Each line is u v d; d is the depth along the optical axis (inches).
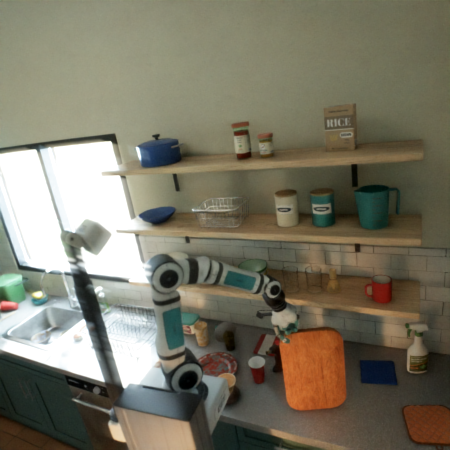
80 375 80.40
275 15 62.54
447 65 54.62
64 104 89.46
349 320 76.22
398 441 54.63
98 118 86.48
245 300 86.04
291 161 58.53
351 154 56.05
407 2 53.97
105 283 105.50
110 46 78.35
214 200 80.73
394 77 58.29
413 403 60.60
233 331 82.56
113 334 92.96
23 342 94.74
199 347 83.14
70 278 111.69
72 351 88.62
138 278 85.19
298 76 64.44
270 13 62.76
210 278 46.52
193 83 73.26
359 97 61.50
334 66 61.47
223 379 52.25
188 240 86.79
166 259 43.81
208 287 76.25
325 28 60.02
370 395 63.78
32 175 345.08
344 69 60.99
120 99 81.99
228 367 75.48
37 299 113.17
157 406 42.68
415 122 59.25
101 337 44.47
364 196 58.89
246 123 64.64
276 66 65.42
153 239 91.73
